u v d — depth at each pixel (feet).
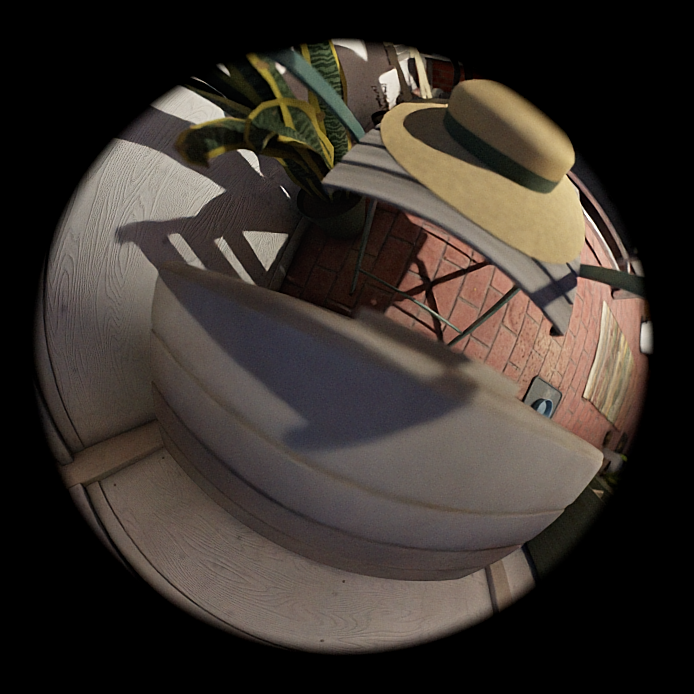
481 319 1.221
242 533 0.681
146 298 0.714
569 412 1.253
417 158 0.383
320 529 0.457
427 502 0.359
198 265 1.025
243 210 1.094
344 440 0.370
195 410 0.522
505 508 0.287
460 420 0.302
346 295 2.029
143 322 0.752
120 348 0.602
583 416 1.089
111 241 0.297
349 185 0.485
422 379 0.324
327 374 0.359
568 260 0.272
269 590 0.322
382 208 1.768
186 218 0.705
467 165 0.317
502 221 0.351
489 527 0.288
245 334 0.401
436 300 1.784
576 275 0.273
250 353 0.403
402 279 1.848
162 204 0.481
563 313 0.330
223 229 1.047
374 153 0.434
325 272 2.052
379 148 0.423
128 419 0.710
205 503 0.743
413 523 0.359
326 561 0.526
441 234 1.644
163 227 0.589
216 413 0.479
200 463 0.607
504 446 0.275
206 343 0.448
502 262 0.396
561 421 1.317
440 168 0.366
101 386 0.457
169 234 0.660
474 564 0.308
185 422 0.572
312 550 0.520
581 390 1.137
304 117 0.357
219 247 1.119
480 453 0.293
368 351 0.354
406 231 1.749
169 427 0.665
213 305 0.423
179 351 0.505
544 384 1.431
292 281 2.173
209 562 0.334
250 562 0.484
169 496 0.589
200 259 1.014
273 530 0.557
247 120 0.230
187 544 0.360
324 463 0.417
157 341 0.572
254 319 0.389
